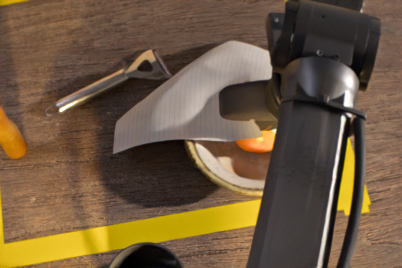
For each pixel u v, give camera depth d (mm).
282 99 427
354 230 384
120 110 892
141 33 937
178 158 867
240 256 820
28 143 875
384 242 826
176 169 861
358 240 827
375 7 957
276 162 406
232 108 619
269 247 380
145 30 939
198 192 850
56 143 875
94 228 833
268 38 624
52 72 914
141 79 909
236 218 837
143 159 866
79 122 886
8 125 799
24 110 893
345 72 424
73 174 859
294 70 430
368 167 863
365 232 831
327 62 423
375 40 435
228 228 833
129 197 848
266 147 816
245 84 614
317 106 420
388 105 896
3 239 827
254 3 956
